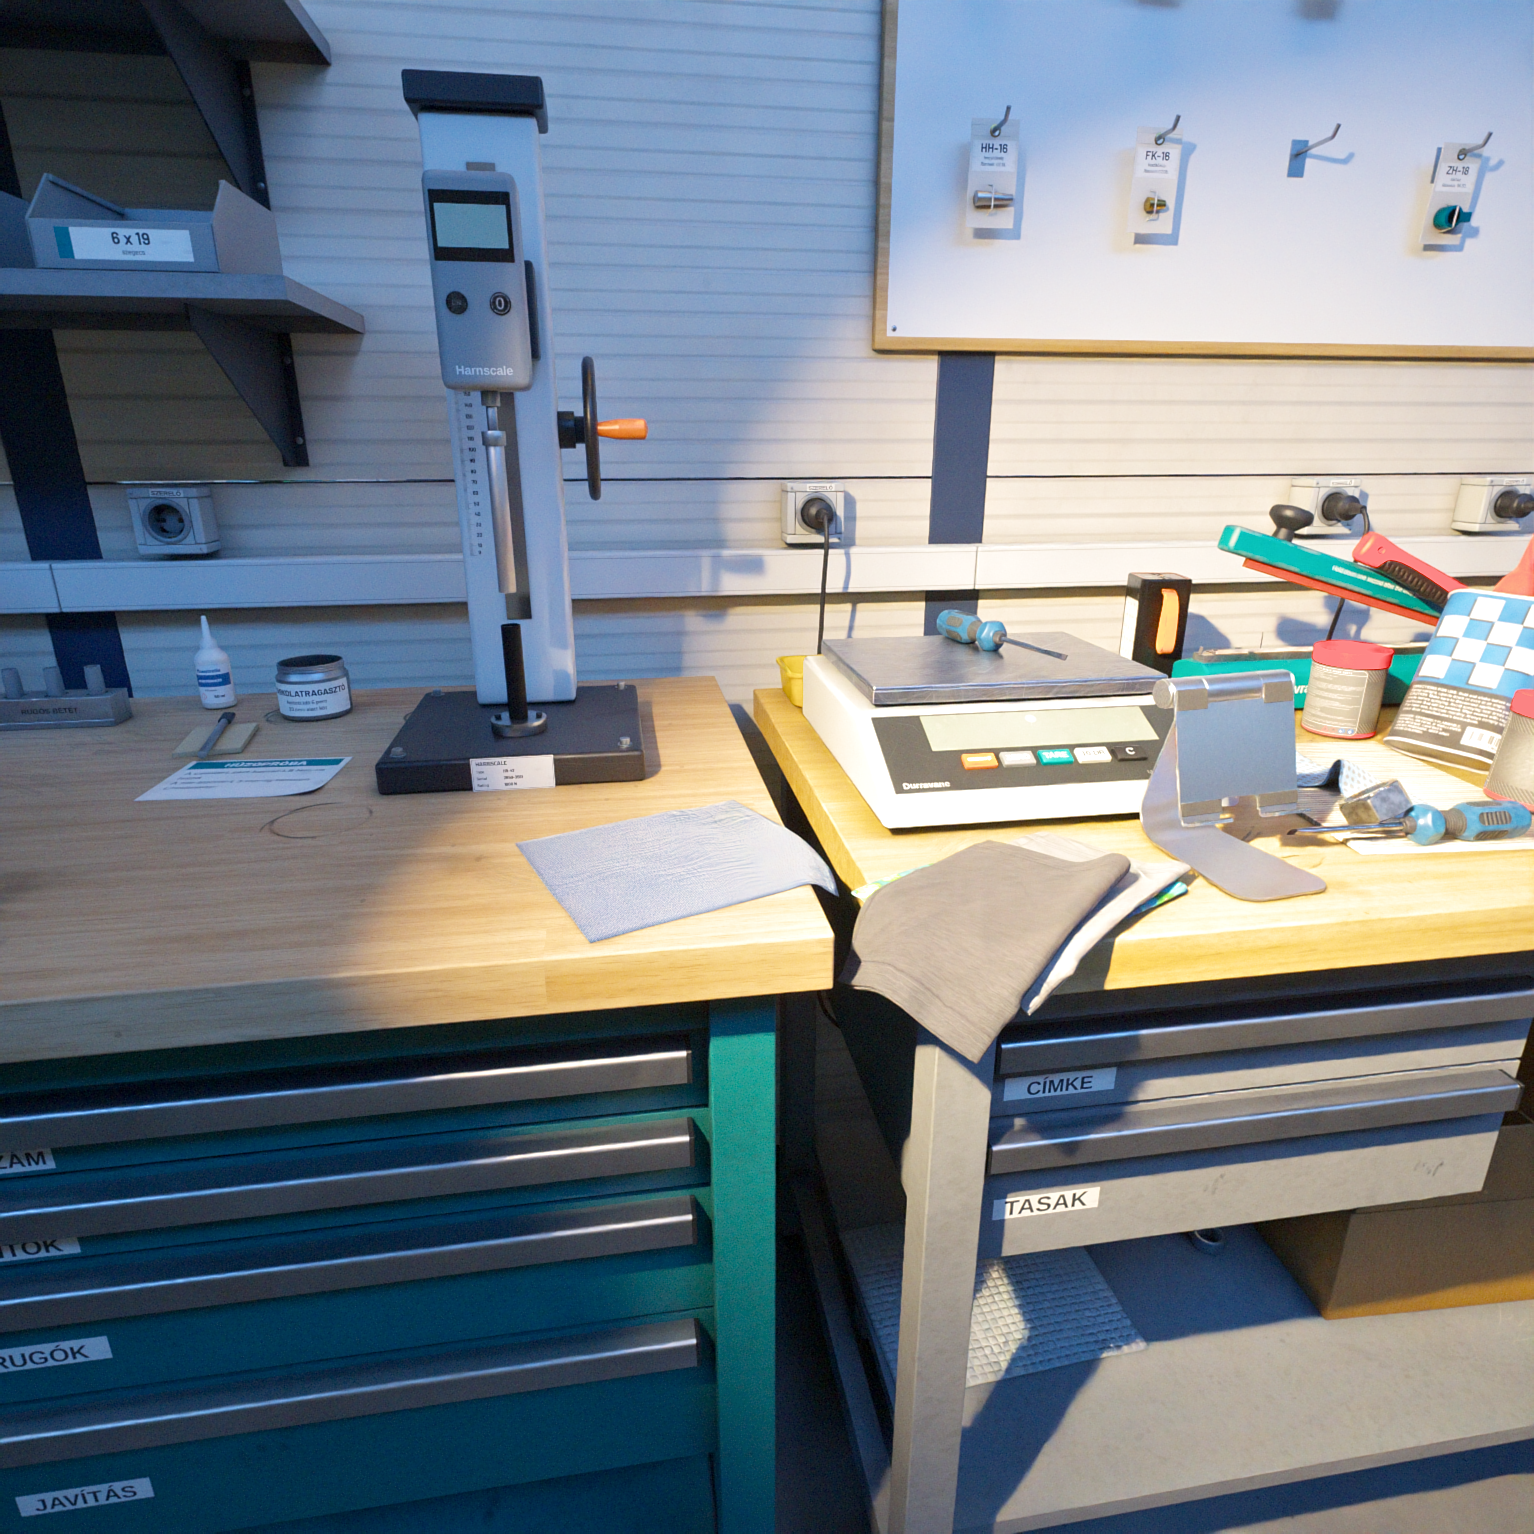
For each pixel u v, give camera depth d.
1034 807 0.793
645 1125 0.679
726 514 1.273
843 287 1.206
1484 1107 0.784
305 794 0.829
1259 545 1.102
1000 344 1.241
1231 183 1.223
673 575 1.247
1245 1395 1.047
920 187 1.167
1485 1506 1.127
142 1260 0.653
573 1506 0.939
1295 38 1.181
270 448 1.161
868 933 0.643
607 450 1.223
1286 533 1.108
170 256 0.842
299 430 1.157
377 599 1.198
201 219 0.991
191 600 1.164
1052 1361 1.085
